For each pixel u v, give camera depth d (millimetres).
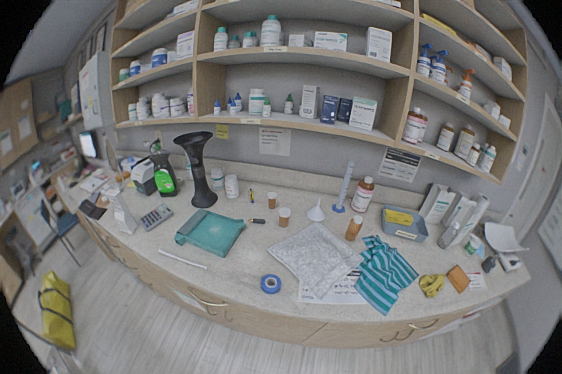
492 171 441
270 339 813
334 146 737
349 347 715
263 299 392
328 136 719
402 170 717
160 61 475
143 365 448
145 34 358
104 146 1068
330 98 484
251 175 878
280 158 822
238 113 609
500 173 384
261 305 377
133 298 878
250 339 873
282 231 615
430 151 452
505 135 315
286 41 521
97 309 607
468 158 444
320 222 670
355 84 569
